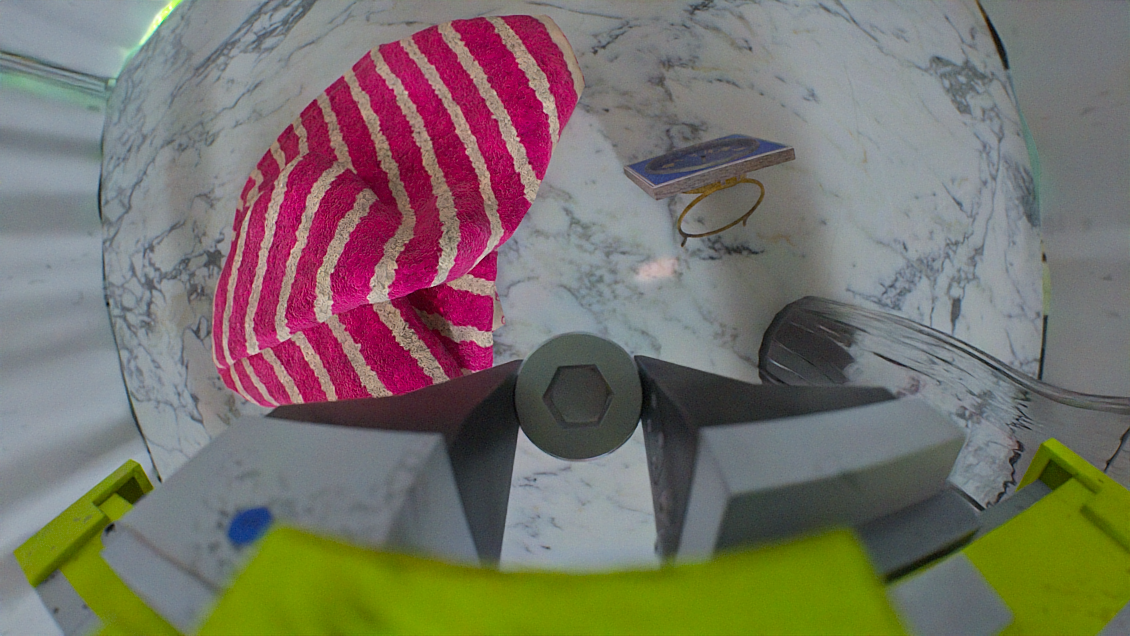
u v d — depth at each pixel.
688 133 0.207
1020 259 0.172
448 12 0.209
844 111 0.188
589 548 0.258
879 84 0.178
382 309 0.183
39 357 0.186
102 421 0.280
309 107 0.226
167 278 0.278
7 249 0.139
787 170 0.202
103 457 0.259
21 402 0.150
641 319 0.228
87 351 0.268
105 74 0.235
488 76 0.191
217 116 0.242
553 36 0.187
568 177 0.220
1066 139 0.108
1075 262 0.127
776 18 0.182
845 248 0.204
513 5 0.204
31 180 0.166
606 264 0.225
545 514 0.257
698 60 0.197
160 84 0.247
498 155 0.208
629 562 0.257
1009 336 0.185
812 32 0.179
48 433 0.184
